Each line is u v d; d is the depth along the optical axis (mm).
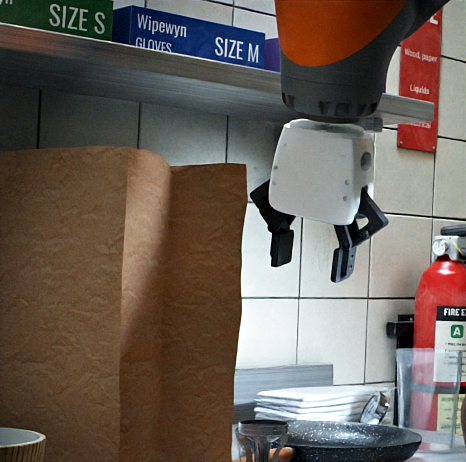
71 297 910
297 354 1780
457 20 2004
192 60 1311
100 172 897
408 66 1914
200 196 983
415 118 1607
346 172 1122
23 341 946
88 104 1469
